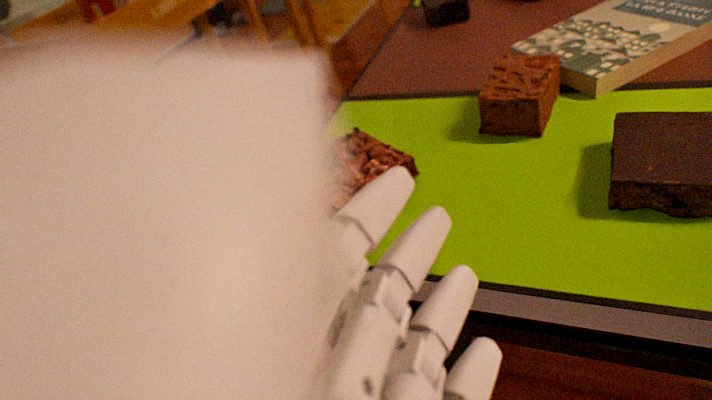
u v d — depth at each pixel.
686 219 0.267
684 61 0.387
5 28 2.722
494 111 0.364
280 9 3.864
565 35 0.440
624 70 0.377
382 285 0.122
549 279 0.262
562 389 0.988
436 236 0.143
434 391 0.119
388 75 0.517
